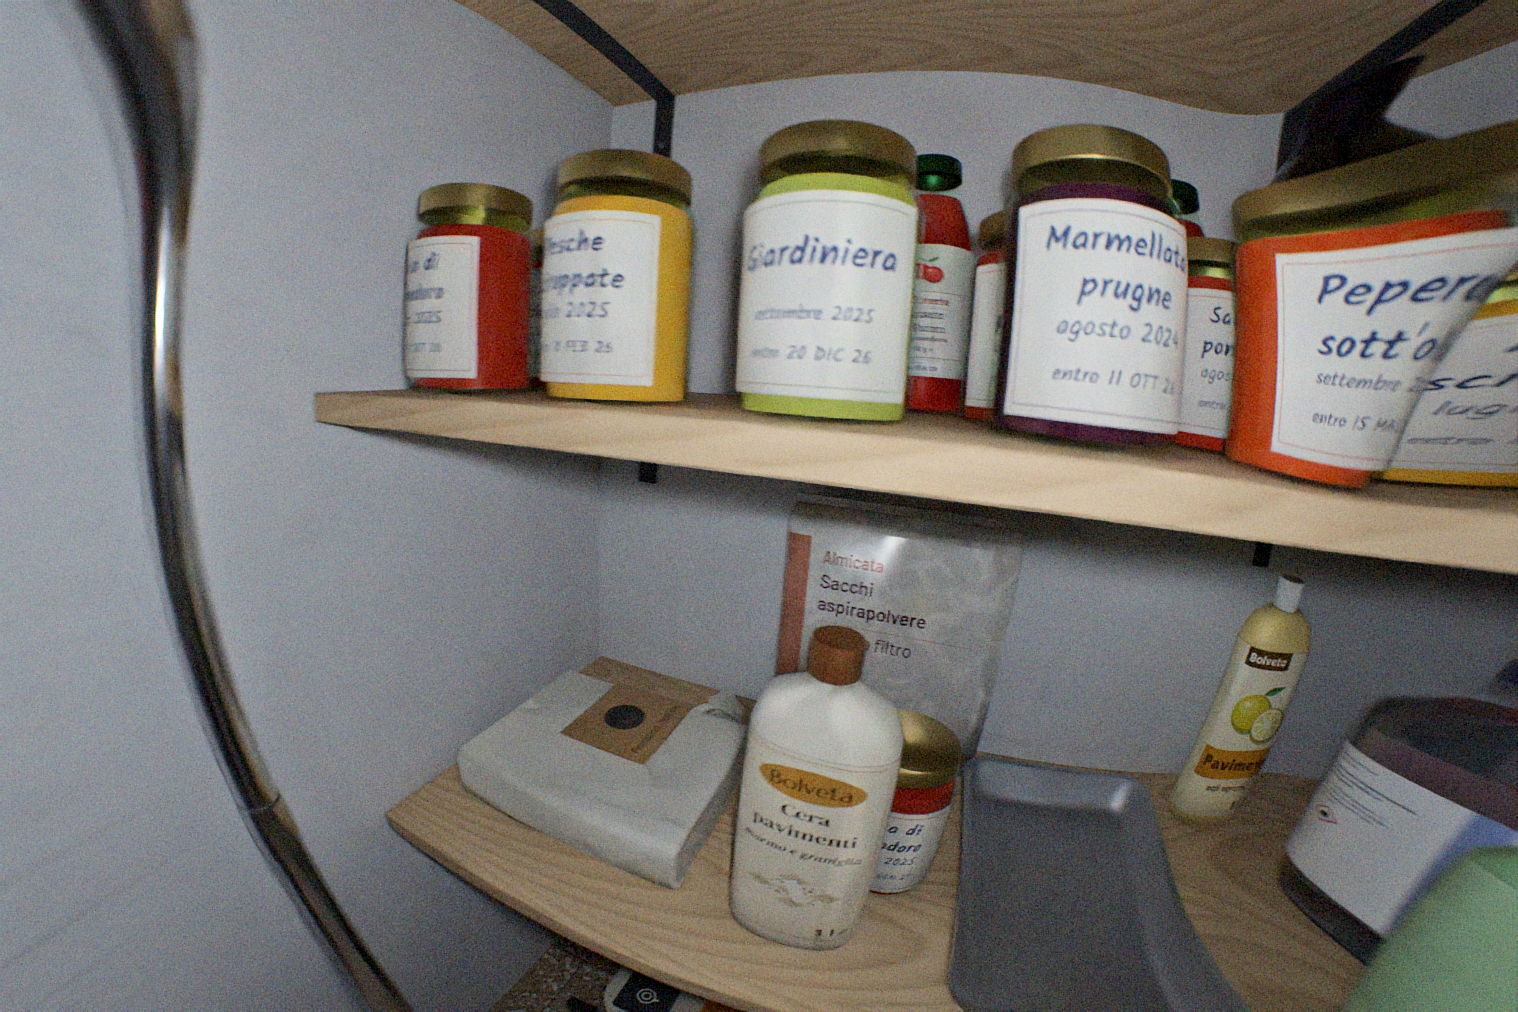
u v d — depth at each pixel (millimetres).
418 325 299
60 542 166
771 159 219
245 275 253
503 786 398
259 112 222
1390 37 251
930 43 387
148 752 199
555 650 611
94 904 187
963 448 173
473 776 414
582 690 534
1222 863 292
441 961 429
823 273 207
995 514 489
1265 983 223
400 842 401
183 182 170
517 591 540
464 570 468
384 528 384
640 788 402
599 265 247
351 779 358
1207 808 339
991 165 435
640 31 408
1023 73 398
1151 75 315
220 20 188
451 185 284
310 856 248
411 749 419
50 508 163
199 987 222
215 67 190
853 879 282
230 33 192
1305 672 362
